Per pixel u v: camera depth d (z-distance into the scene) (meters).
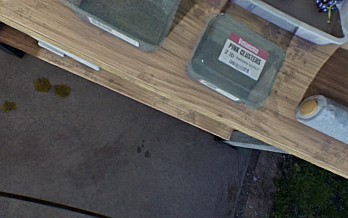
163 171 1.289
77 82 1.225
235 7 0.526
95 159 1.205
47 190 1.142
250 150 1.449
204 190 1.340
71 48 0.426
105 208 1.194
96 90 1.244
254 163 1.455
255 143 0.945
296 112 0.532
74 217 1.158
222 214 1.352
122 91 1.063
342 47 0.586
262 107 0.516
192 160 1.341
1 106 1.133
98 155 1.211
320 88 0.560
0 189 1.104
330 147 0.547
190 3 0.498
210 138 1.387
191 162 1.338
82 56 0.438
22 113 1.151
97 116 1.230
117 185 1.219
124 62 0.446
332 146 0.548
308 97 0.522
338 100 0.567
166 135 1.317
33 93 1.172
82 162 1.189
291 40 0.555
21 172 1.126
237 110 0.500
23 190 1.121
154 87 0.458
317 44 0.571
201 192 1.334
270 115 0.519
